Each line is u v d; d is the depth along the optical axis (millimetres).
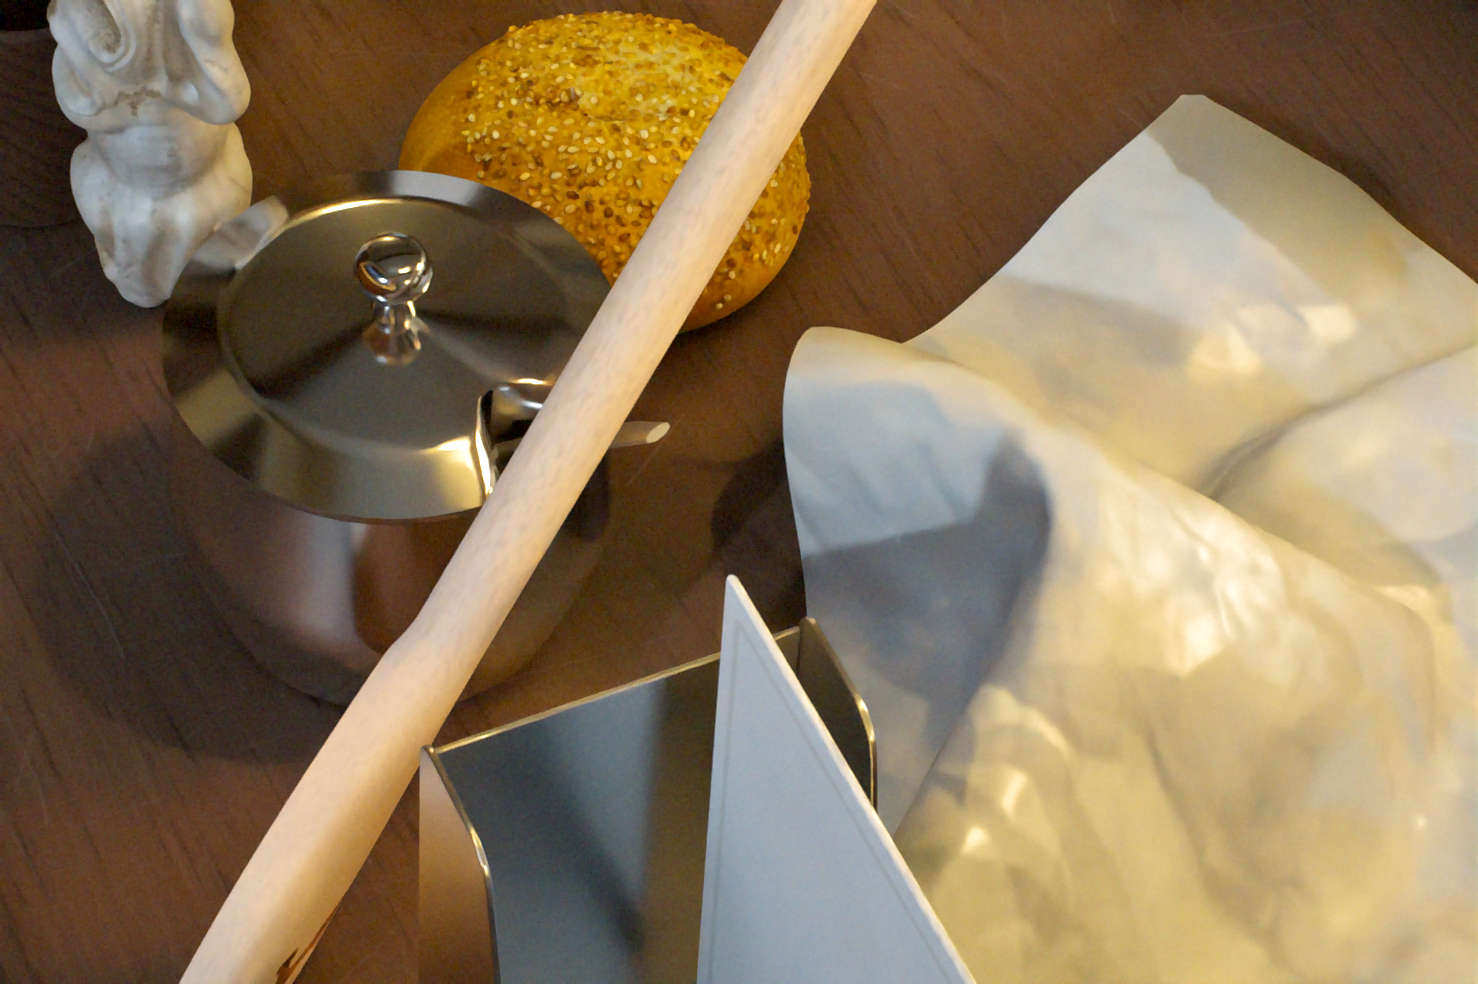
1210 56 843
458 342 691
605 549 754
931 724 720
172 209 756
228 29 715
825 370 724
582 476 655
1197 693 692
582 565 714
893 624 725
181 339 695
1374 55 846
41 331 778
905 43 840
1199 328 791
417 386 685
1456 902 713
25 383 770
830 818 582
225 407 684
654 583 750
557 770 630
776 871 614
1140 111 832
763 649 586
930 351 782
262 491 679
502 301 698
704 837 663
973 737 673
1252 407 782
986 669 684
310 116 817
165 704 727
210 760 720
